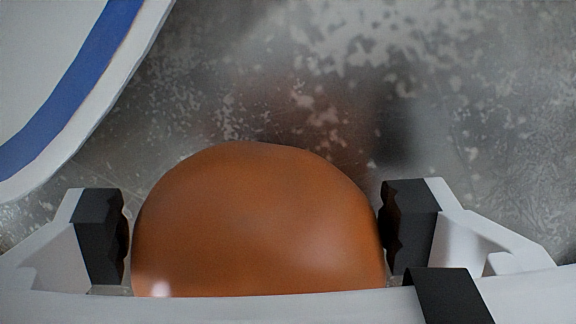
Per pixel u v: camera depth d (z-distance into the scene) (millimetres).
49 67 108
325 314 65
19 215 144
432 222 108
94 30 103
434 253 110
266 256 92
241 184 98
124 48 104
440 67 125
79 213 91
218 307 64
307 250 95
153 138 132
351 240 102
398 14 119
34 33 106
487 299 69
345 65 125
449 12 118
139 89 125
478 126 133
